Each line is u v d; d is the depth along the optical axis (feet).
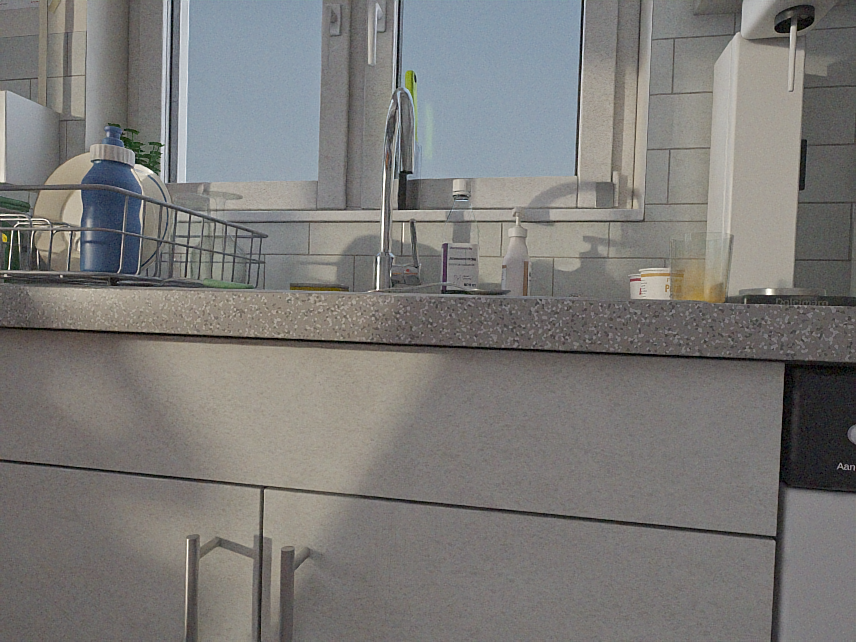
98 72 4.080
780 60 2.678
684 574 1.449
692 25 3.169
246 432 1.688
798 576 1.396
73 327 1.649
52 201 2.745
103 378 1.784
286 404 1.660
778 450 1.398
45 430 1.833
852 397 1.351
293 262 3.684
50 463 1.832
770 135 2.694
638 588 1.472
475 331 1.412
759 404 1.405
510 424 1.530
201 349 1.713
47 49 4.025
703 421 1.432
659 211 3.226
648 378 1.456
